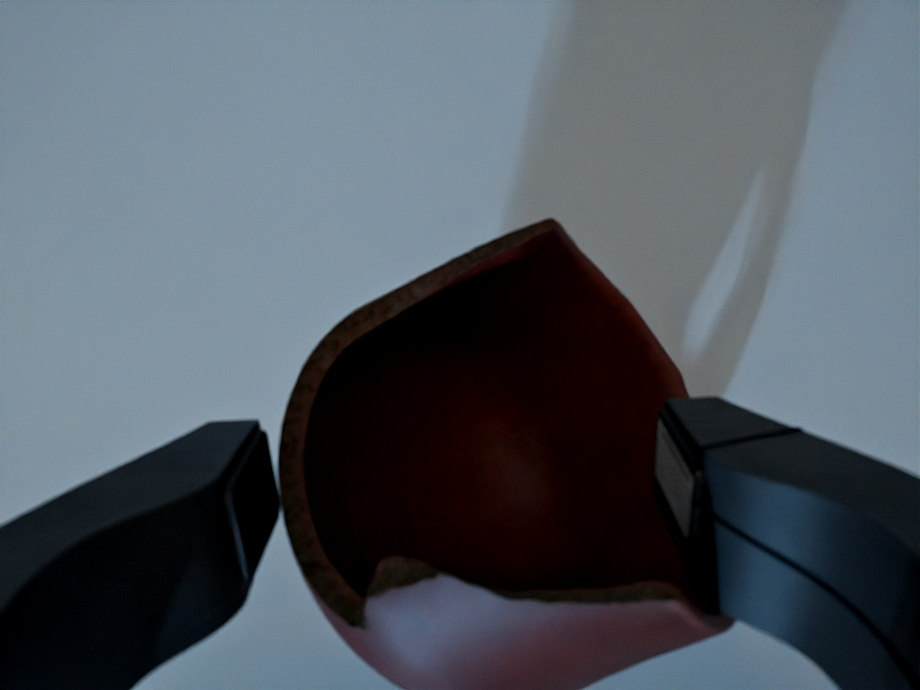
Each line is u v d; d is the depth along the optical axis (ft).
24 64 0.707
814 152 0.569
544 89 0.617
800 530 0.251
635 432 0.462
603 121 0.601
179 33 0.690
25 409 0.586
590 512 0.474
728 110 0.590
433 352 0.480
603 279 0.434
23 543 0.242
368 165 0.615
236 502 0.300
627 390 0.463
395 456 0.474
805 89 0.588
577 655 0.289
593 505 0.474
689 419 0.314
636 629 0.274
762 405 0.514
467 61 0.636
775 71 0.597
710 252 0.554
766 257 0.548
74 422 0.577
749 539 0.268
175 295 0.600
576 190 0.584
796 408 0.511
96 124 0.668
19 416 0.585
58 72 0.696
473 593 0.278
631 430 0.463
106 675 0.257
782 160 0.571
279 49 0.667
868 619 0.228
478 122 0.615
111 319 0.601
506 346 0.479
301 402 0.375
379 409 0.465
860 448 0.496
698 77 0.603
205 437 0.331
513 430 0.510
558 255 0.411
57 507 0.269
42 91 0.691
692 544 0.297
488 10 0.651
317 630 0.505
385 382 0.466
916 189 0.549
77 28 0.712
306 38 0.667
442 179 0.602
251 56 0.668
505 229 0.581
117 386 0.581
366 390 0.452
